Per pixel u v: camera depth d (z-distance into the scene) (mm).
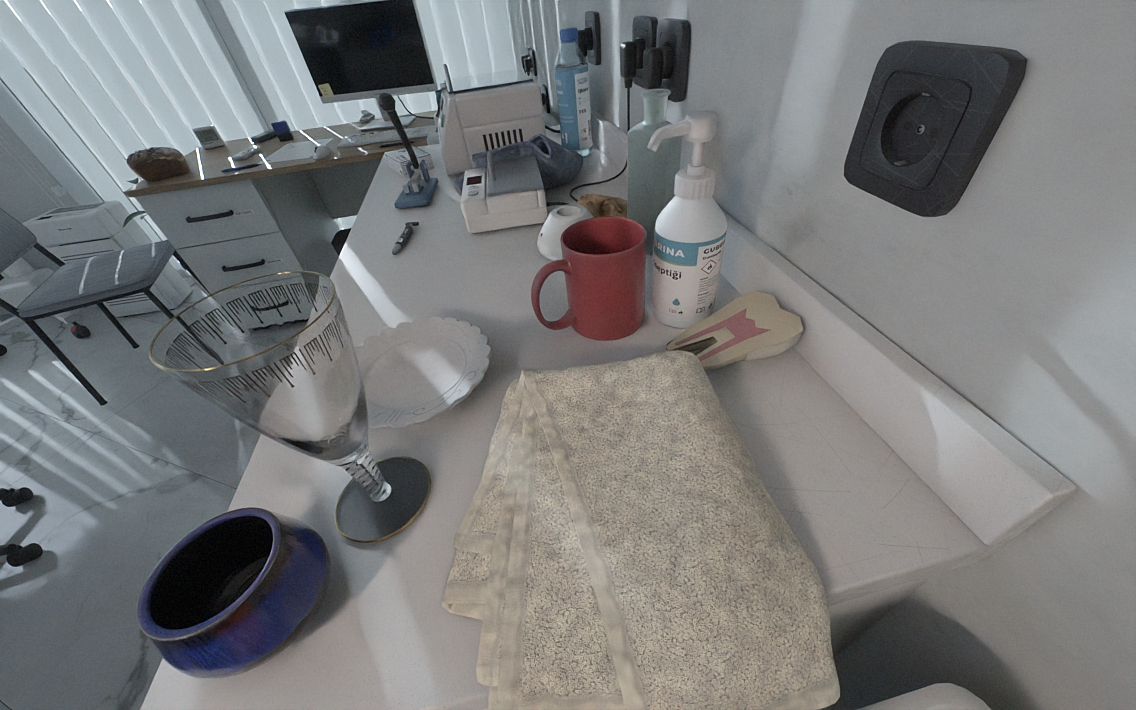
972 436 244
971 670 300
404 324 439
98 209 2008
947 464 263
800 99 345
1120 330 189
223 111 2120
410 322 481
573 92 792
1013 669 270
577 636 217
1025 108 205
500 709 204
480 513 278
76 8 1795
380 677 229
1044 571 240
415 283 547
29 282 2104
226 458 1505
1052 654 245
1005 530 238
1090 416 205
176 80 2010
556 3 1092
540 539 250
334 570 275
